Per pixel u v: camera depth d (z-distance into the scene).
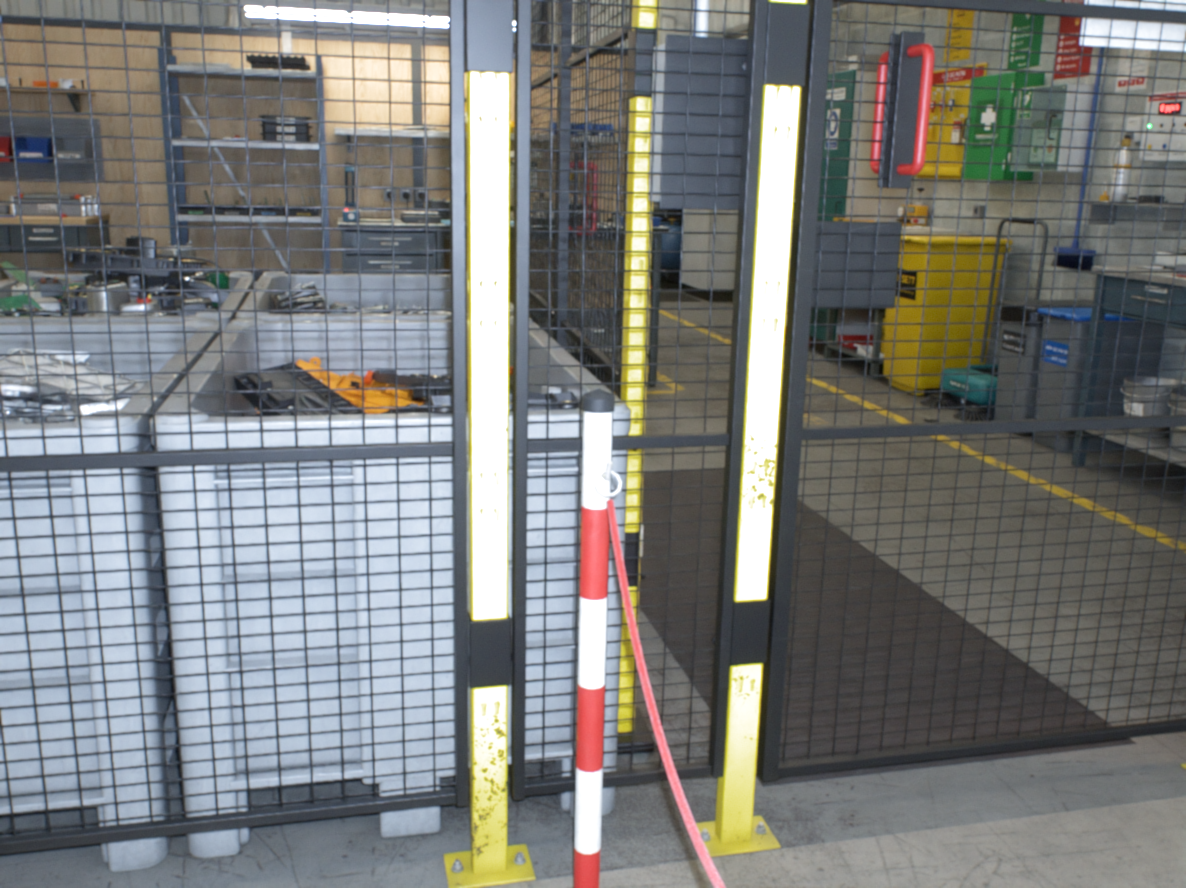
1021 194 6.006
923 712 2.487
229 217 5.683
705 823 2.039
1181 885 1.903
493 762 1.831
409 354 2.912
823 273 1.798
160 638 1.944
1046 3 1.747
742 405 1.765
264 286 3.640
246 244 6.163
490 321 1.649
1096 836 2.040
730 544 1.821
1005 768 2.268
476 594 1.751
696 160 1.704
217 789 1.880
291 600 1.858
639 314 2.107
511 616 1.953
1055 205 5.725
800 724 2.418
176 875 1.862
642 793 2.143
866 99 6.907
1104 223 5.277
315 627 1.879
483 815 1.851
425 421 1.795
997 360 6.278
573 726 1.870
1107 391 4.893
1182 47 1.853
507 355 1.668
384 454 1.655
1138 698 2.591
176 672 1.828
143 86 5.846
